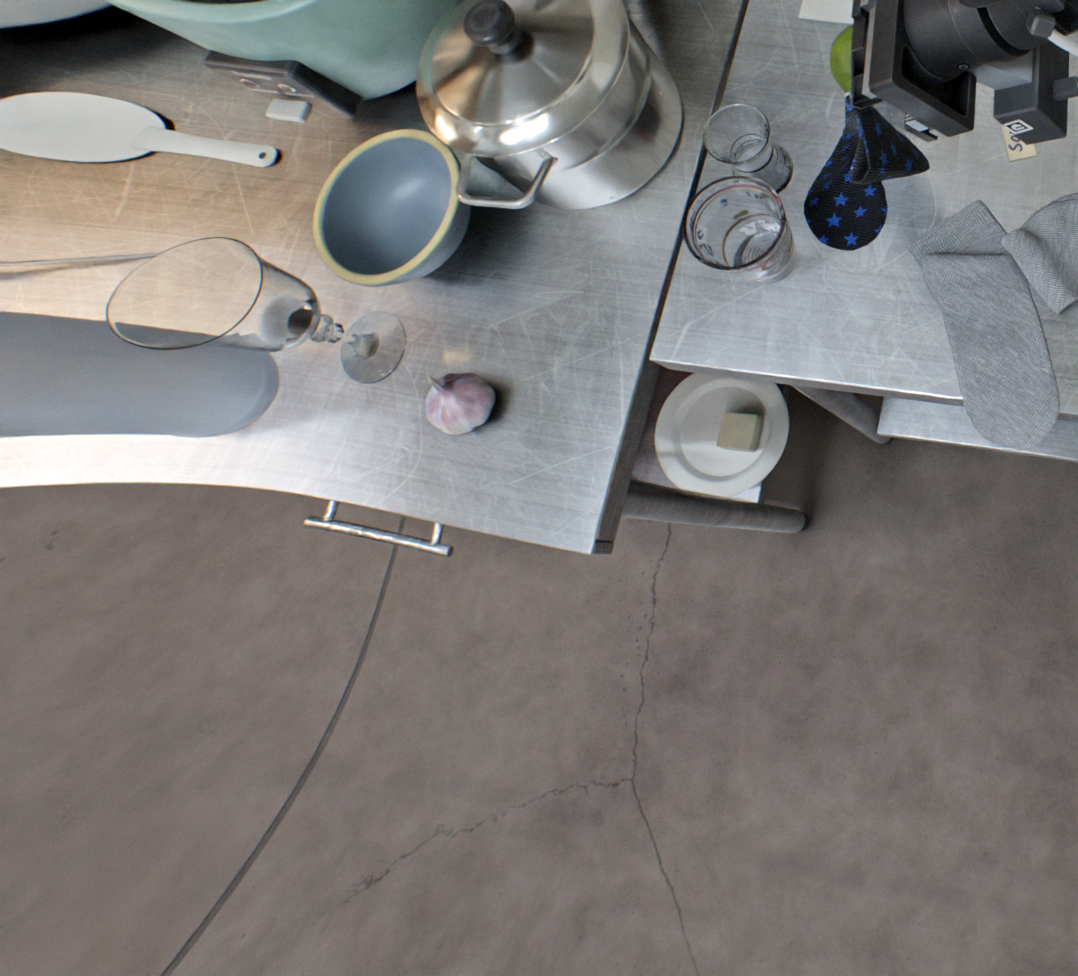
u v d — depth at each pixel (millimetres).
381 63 790
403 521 1521
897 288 751
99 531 1532
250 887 1354
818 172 789
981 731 1394
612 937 1300
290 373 769
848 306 746
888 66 471
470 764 1384
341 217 765
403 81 828
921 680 1421
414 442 746
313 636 1457
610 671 1433
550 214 814
